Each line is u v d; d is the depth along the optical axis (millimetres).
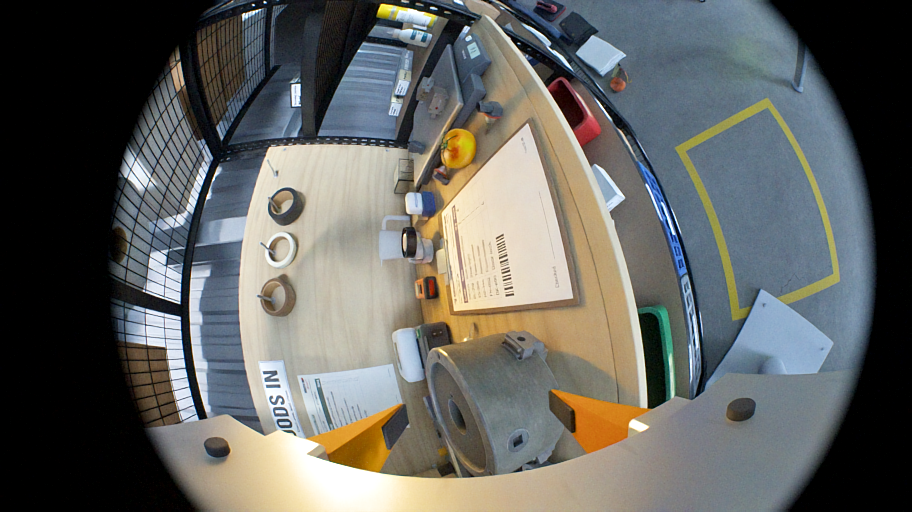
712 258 605
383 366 542
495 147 296
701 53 351
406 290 647
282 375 365
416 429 525
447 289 457
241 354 440
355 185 632
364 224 623
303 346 431
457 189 404
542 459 174
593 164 563
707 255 625
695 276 677
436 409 243
